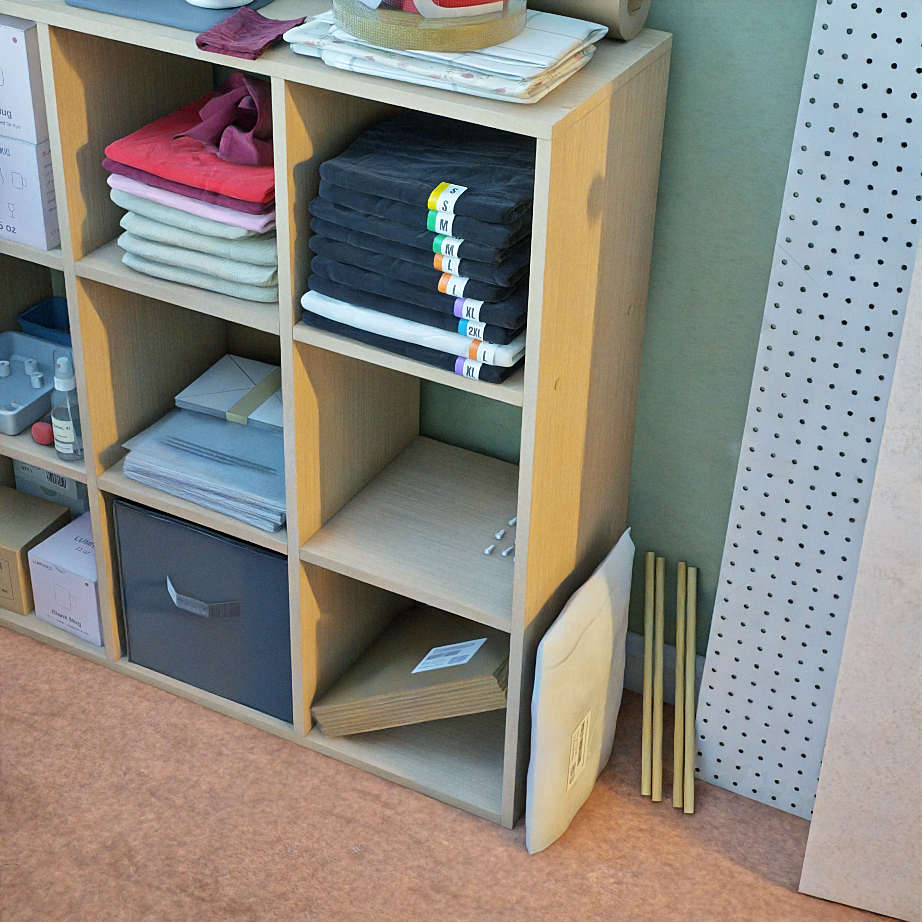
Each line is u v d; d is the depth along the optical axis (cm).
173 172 192.0
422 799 219.5
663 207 201.6
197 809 217.1
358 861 210.5
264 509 210.5
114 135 204.8
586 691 205.1
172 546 222.2
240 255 194.3
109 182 197.9
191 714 231.6
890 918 205.3
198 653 229.8
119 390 220.2
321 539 211.2
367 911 204.1
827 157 184.2
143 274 202.5
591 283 186.4
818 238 188.1
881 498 175.8
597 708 213.0
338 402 208.1
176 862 209.7
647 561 225.4
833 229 186.9
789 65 186.2
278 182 184.3
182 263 197.2
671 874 210.1
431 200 176.9
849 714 190.9
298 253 189.9
